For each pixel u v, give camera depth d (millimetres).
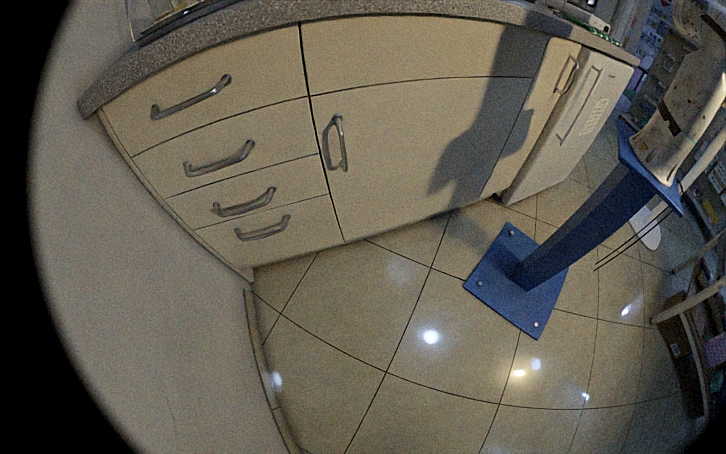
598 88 671
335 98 409
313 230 688
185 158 330
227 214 435
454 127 601
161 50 163
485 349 726
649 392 431
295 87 358
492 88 544
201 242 505
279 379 565
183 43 180
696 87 183
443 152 661
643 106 1811
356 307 799
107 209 169
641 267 954
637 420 342
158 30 160
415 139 578
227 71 276
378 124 498
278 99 358
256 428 310
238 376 401
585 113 767
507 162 865
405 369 667
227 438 191
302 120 412
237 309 592
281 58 309
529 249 1008
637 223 1156
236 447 190
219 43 237
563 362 666
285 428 423
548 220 1140
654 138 312
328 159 511
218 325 443
